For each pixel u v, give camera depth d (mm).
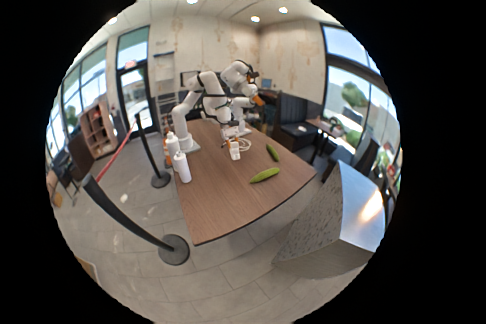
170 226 998
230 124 528
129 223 367
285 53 1894
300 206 1134
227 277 596
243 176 568
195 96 652
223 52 2344
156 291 344
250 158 684
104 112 1598
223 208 428
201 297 400
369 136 538
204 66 2442
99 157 1930
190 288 473
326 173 1274
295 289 337
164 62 1930
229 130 598
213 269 665
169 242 821
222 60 2500
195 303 329
